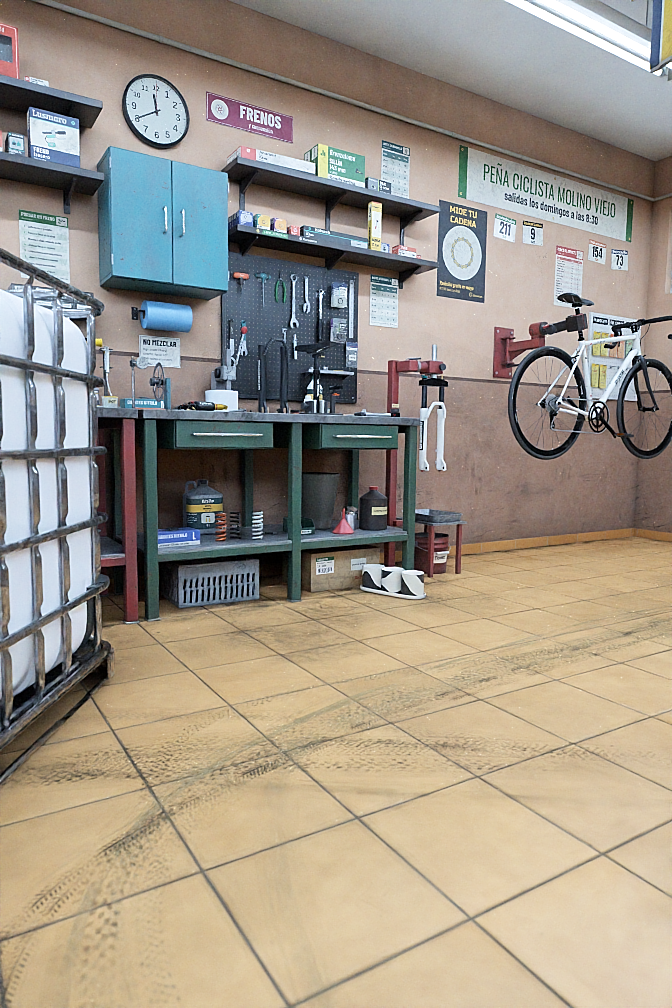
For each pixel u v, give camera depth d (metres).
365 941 1.049
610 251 5.095
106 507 3.311
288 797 1.467
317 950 1.030
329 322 3.849
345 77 3.776
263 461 3.736
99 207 3.126
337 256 3.714
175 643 2.547
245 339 3.579
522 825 1.371
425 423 3.830
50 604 1.768
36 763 1.605
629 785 1.535
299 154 3.673
